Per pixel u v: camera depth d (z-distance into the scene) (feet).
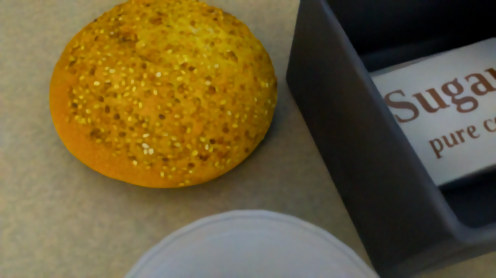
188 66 0.387
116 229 0.425
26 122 0.485
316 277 0.408
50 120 0.487
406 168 0.299
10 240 0.417
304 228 0.432
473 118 0.434
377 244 0.384
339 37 0.350
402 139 0.301
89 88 0.387
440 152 0.413
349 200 0.420
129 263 0.409
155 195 0.445
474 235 0.267
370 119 0.331
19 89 0.507
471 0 0.511
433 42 0.551
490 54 0.478
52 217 0.430
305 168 0.467
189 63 0.387
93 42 0.405
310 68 0.427
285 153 0.476
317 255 0.419
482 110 0.439
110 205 0.438
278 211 0.440
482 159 0.410
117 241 0.419
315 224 0.435
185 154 0.385
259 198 0.447
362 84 0.328
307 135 0.489
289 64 0.490
